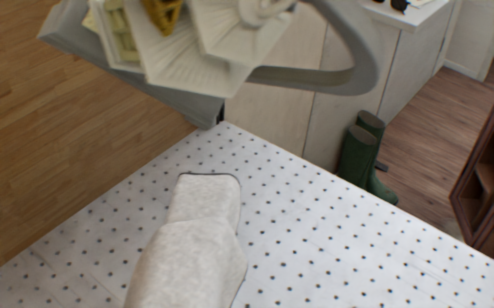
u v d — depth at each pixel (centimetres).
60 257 53.5
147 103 60.3
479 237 141.8
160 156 68.1
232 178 42.8
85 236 56.1
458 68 254.8
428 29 190.3
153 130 64.2
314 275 51.2
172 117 66.4
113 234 56.3
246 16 17.2
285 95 105.7
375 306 47.6
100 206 60.1
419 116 216.2
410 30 100.4
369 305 47.7
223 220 37.5
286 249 54.3
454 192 165.7
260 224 57.4
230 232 37.7
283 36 91.4
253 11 17.3
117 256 53.7
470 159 154.5
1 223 49.3
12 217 50.3
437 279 49.9
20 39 40.5
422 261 52.1
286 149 122.5
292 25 92.1
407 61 184.2
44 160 50.4
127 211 59.4
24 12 39.3
